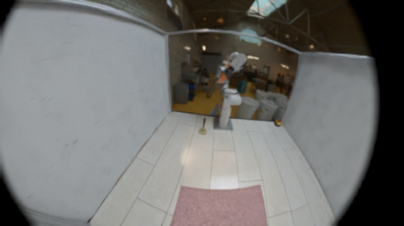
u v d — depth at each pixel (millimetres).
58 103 110
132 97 489
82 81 193
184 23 3207
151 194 298
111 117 347
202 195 298
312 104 269
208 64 10314
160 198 284
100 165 250
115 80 355
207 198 279
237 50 8443
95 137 255
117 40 302
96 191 170
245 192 258
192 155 552
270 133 614
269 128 679
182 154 562
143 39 475
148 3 1051
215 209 217
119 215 144
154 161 500
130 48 395
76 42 127
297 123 430
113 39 279
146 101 634
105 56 268
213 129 785
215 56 9632
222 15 4939
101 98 288
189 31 644
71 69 142
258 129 702
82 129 199
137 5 865
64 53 100
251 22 6129
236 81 5129
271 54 6892
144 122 618
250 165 405
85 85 208
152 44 580
